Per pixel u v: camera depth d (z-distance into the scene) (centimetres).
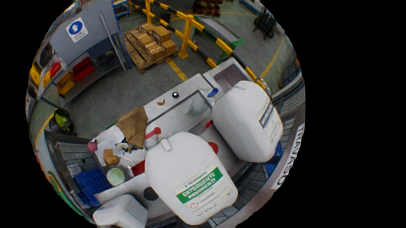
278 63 232.1
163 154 25.1
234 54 104.5
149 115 81.0
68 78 157.8
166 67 195.6
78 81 155.6
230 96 32.3
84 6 225.5
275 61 232.1
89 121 162.3
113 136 75.4
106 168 67.5
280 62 237.4
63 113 142.6
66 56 87.3
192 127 75.4
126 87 182.2
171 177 21.8
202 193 20.3
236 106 29.5
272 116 26.5
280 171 13.2
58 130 112.9
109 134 75.7
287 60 261.5
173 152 24.9
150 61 182.1
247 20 312.0
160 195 21.1
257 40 255.7
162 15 208.8
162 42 176.4
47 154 27.7
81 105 170.5
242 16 320.8
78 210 17.9
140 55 204.1
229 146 45.4
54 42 56.9
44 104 167.6
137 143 70.4
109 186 63.9
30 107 129.9
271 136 24.3
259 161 26.5
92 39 98.0
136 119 68.4
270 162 35.4
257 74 202.5
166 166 23.1
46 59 204.2
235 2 433.7
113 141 74.3
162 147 26.7
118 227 13.8
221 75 115.4
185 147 25.0
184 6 231.3
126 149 73.0
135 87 182.3
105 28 96.3
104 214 18.4
